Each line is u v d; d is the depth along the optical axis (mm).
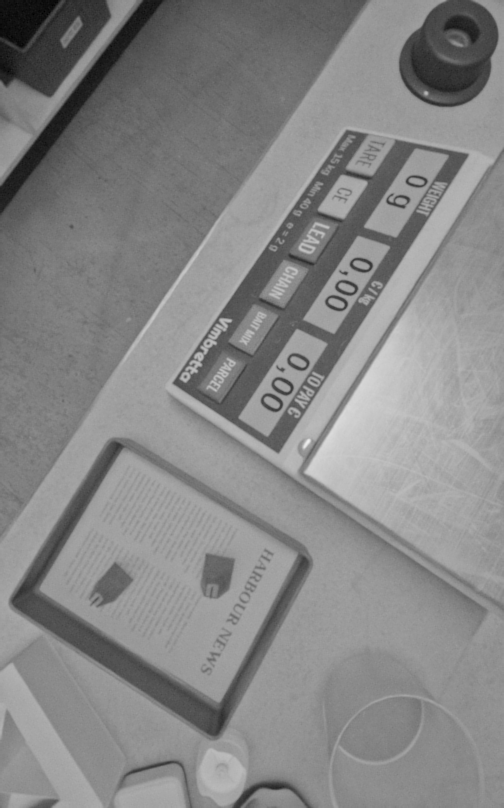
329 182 283
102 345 1253
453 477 210
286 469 229
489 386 217
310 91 339
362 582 290
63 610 282
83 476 298
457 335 220
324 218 274
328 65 342
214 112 1356
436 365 218
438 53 311
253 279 276
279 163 331
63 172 1326
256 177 329
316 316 251
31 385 1236
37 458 1209
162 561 288
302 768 274
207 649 280
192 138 1344
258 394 246
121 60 1380
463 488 210
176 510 292
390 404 215
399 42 345
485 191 231
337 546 293
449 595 289
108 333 1258
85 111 1355
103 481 294
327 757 275
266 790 261
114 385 307
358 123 336
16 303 1269
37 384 1237
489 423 214
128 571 287
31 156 1289
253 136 1346
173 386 270
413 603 288
